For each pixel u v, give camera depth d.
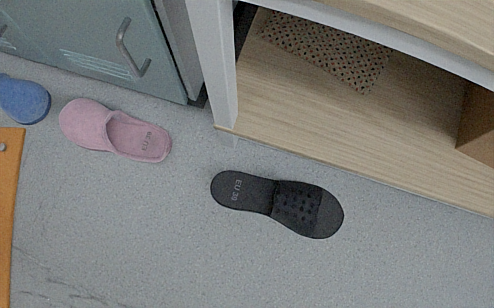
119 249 0.627
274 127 0.558
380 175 0.539
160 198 0.655
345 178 0.669
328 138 0.554
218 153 0.679
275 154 0.680
